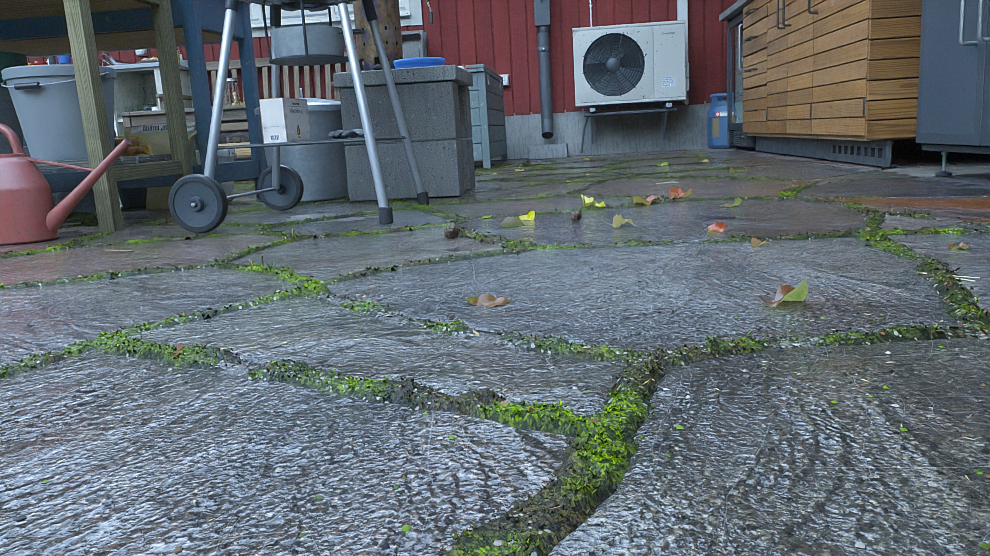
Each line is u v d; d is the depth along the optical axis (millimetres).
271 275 1251
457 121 2597
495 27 5776
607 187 2618
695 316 820
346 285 1115
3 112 2264
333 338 818
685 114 5763
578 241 1413
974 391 562
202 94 2632
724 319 800
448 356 727
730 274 1033
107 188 2087
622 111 5450
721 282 985
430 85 2529
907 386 581
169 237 1880
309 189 2763
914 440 484
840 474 444
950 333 704
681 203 1974
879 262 1060
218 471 501
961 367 616
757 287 943
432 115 2548
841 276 983
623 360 679
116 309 1044
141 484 489
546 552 380
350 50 1891
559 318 845
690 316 821
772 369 638
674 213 1763
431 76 2518
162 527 431
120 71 5639
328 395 638
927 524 385
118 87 5742
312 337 826
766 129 4076
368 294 1039
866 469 449
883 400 555
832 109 3013
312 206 2579
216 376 712
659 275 1057
